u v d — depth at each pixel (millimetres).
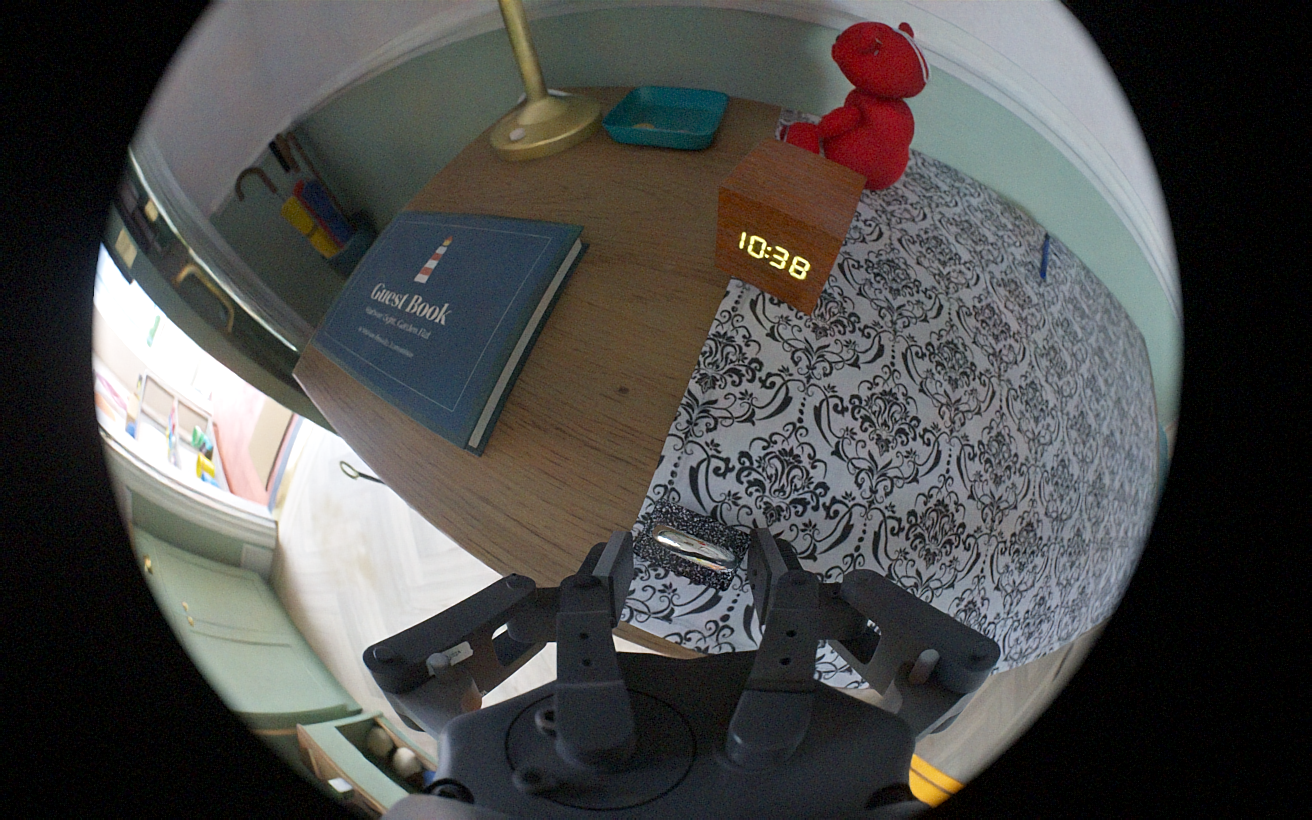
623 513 163
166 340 1134
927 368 174
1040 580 77
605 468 175
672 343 205
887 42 138
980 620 87
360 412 206
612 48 353
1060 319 165
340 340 216
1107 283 157
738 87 346
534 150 314
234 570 502
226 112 334
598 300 225
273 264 800
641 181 280
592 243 250
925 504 138
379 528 895
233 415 1216
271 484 978
